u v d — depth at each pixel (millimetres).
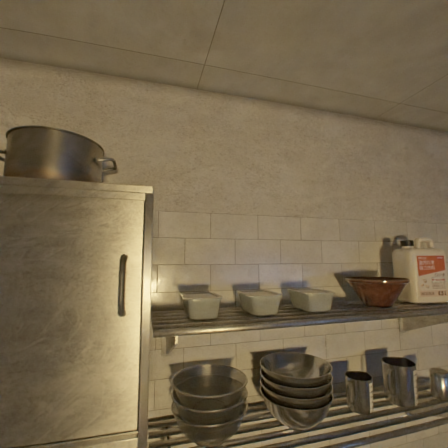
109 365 619
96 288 632
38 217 618
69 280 619
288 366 1017
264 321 815
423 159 1426
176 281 1006
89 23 806
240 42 880
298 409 800
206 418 730
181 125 1088
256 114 1186
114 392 615
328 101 1211
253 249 1103
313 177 1225
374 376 1181
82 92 1001
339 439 1100
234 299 1056
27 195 618
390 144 1376
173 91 1097
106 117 1013
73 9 759
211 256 1053
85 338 613
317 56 941
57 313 605
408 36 852
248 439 812
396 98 1186
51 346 594
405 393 975
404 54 929
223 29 830
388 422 889
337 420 901
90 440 586
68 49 906
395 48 902
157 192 1029
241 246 1091
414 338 1264
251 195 1131
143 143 1038
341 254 1213
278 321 783
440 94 1155
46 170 665
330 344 1143
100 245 646
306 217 1189
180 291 1005
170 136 1070
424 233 1362
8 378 565
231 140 1138
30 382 575
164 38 863
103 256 645
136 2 741
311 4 747
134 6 752
